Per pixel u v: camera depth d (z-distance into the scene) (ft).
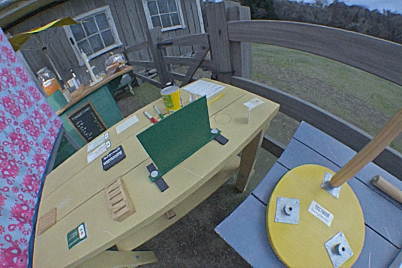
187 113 0.978
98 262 0.924
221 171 2.762
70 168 1.363
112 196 0.918
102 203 0.963
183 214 2.197
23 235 0.523
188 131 1.077
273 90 1.841
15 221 0.515
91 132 4.220
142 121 1.837
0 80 0.821
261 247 0.620
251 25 1.429
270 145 2.529
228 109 1.690
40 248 0.514
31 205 0.860
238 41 1.890
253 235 0.699
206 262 2.086
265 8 134.714
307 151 1.073
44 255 0.477
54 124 2.494
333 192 0.647
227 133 1.386
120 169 1.252
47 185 1.155
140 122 1.829
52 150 2.021
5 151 0.766
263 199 0.880
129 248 1.709
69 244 0.602
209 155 1.222
